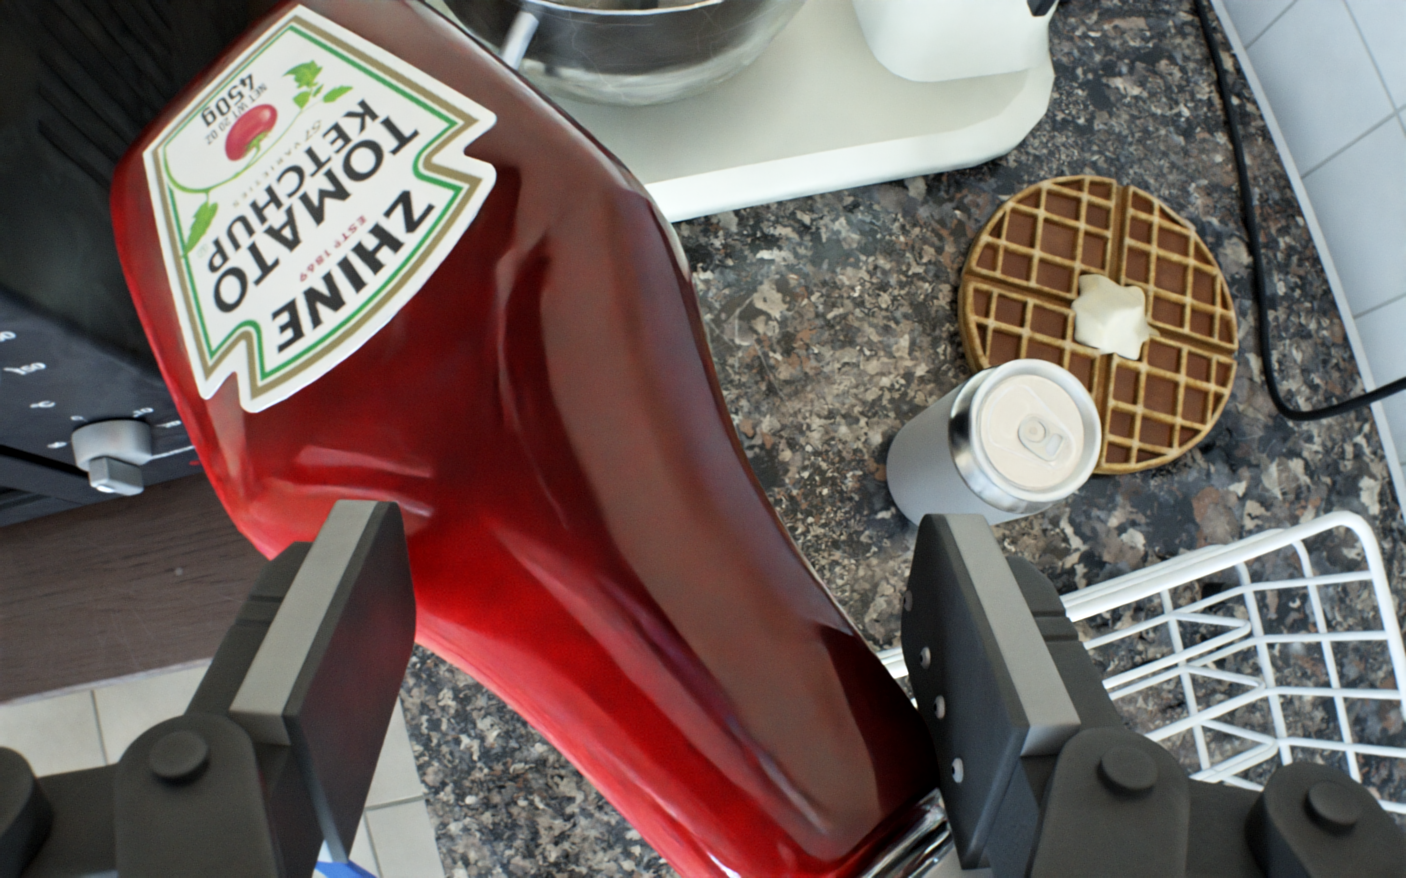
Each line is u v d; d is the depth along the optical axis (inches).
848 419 19.47
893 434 19.50
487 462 4.50
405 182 5.24
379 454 4.66
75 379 10.89
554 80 15.39
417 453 4.61
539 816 17.38
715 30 13.88
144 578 17.42
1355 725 19.29
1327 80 19.81
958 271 20.36
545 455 4.47
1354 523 14.95
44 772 47.80
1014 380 14.95
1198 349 19.88
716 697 3.98
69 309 9.62
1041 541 19.38
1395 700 19.50
